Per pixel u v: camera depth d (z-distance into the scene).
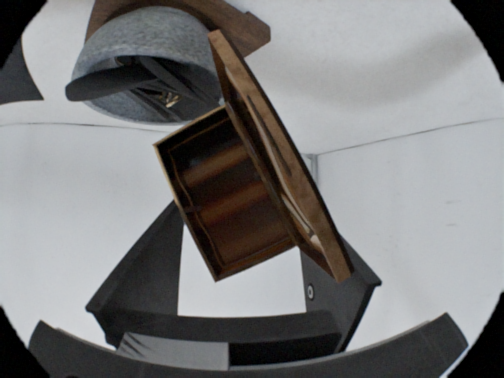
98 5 0.112
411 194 0.499
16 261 0.312
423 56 0.188
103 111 0.216
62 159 0.427
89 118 0.423
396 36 0.172
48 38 0.129
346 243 0.060
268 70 0.290
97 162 0.481
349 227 0.695
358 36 0.192
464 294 0.295
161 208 0.563
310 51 0.237
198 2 0.143
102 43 0.111
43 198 0.391
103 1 0.109
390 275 0.530
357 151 0.682
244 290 0.674
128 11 0.140
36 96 0.248
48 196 0.400
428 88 0.259
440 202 0.417
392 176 0.558
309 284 0.083
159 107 0.237
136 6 0.136
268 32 0.194
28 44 0.104
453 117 0.330
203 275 0.608
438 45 0.151
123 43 0.113
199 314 0.591
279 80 0.317
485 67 0.107
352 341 0.595
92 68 0.167
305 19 0.181
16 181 0.341
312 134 0.588
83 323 0.409
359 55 0.228
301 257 0.097
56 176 0.416
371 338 0.536
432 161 0.442
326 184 0.801
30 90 0.218
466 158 0.345
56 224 0.409
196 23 0.146
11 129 0.315
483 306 0.196
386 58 0.220
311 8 0.163
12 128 0.318
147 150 0.552
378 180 0.602
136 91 0.194
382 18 0.151
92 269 0.453
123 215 0.505
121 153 0.511
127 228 0.508
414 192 0.492
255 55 0.254
